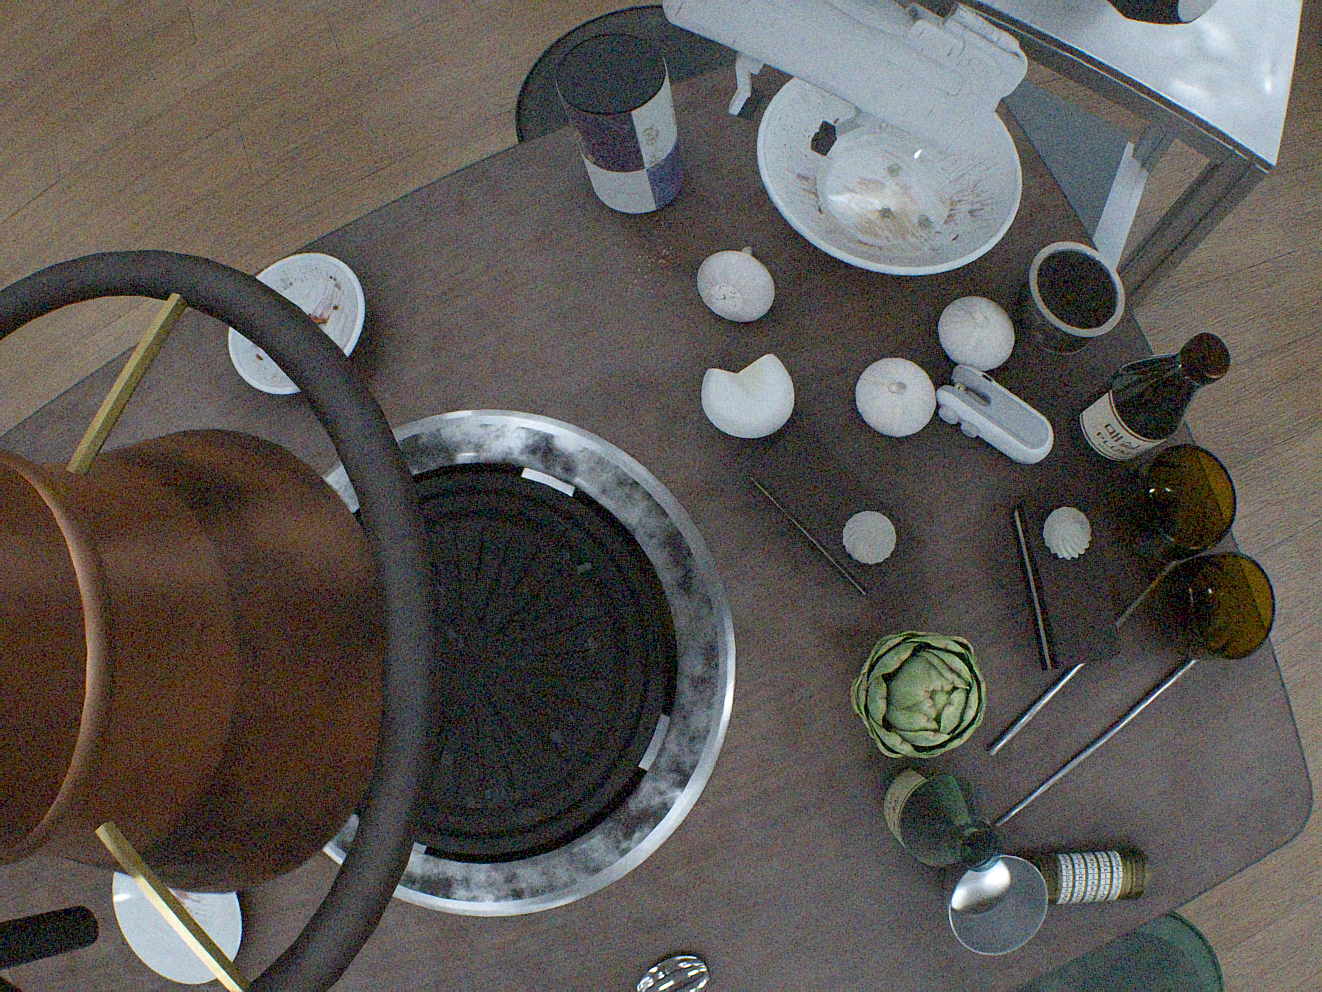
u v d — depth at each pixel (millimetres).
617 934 703
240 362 731
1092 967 897
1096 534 666
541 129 1030
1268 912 1264
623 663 714
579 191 735
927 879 673
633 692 715
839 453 696
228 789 271
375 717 319
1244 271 1315
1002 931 623
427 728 235
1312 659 1275
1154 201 1344
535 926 712
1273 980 1254
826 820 686
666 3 449
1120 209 1212
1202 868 639
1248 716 639
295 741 288
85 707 205
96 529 225
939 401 671
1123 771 654
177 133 1614
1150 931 892
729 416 669
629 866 703
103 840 234
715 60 1001
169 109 1623
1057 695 665
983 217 632
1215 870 637
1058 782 662
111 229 1622
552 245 736
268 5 1606
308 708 290
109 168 1636
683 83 728
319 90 1570
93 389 794
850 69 465
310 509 314
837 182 692
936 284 691
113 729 219
